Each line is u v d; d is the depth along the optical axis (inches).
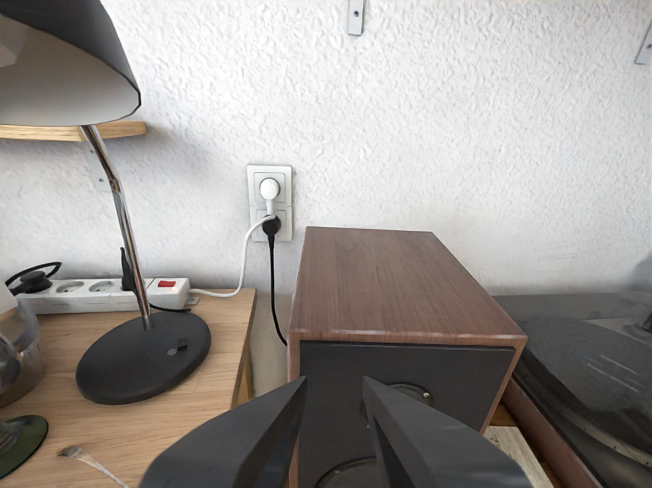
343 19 17.04
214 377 15.33
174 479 2.21
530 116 20.90
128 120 17.16
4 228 19.77
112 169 13.70
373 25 17.35
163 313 18.61
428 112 19.91
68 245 20.82
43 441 12.00
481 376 8.95
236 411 3.37
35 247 20.59
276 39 17.06
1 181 18.51
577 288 29.01
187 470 2.27
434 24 17.71
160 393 14.02
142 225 20.85
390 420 3.39
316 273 11.23
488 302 10.05
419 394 9.14
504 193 23.35
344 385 9.03
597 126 21.86
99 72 7.15
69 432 12.38
